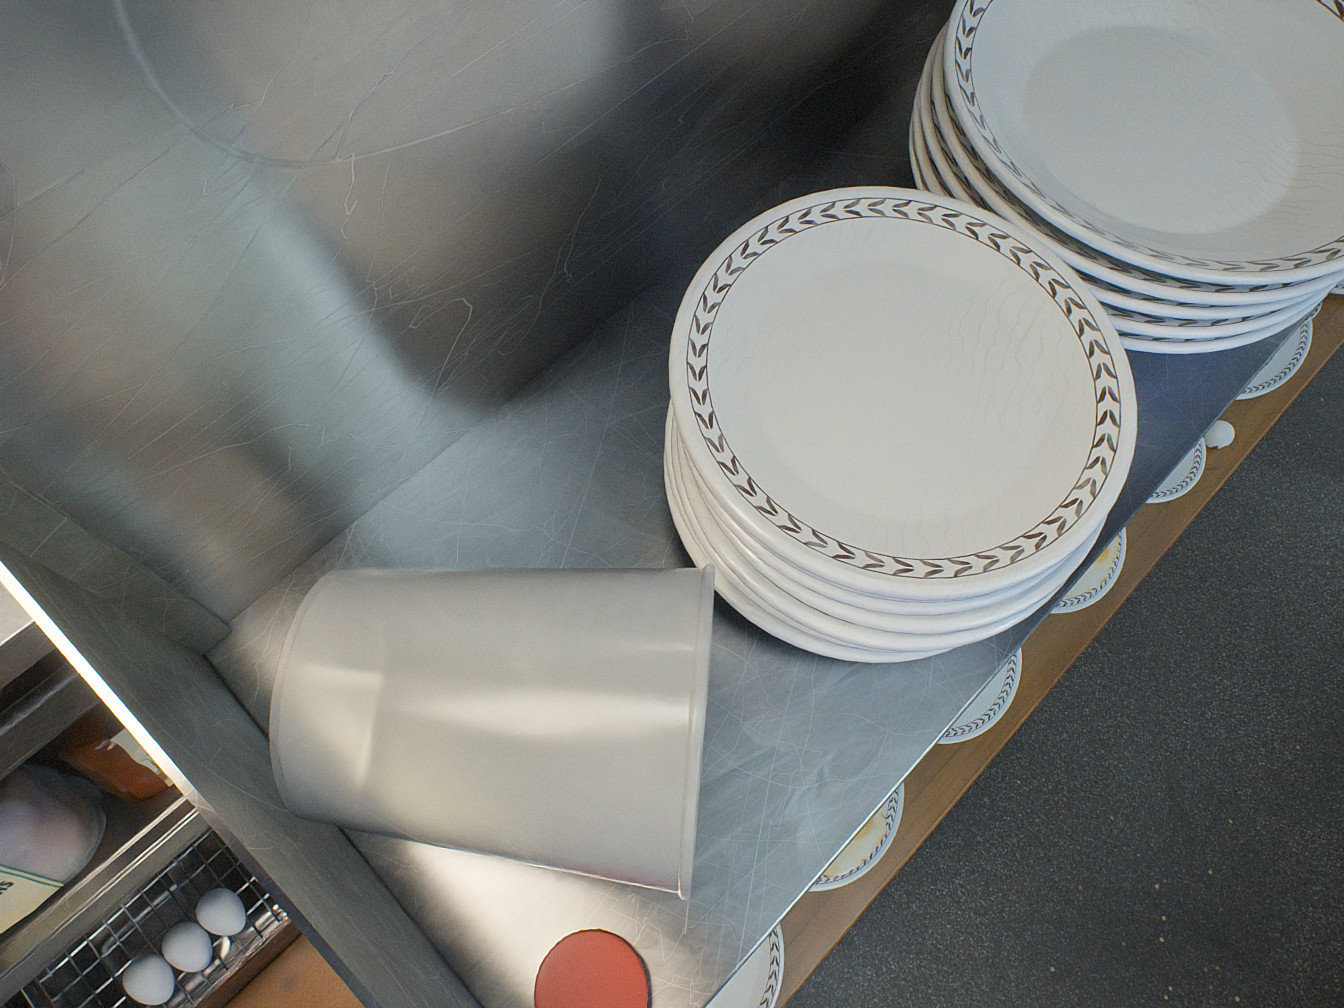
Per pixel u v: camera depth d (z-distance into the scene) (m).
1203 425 0.435
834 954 1.880
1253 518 2.289
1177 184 0.415
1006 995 1.858
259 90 0.222
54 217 0.207
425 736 0.370
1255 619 2.185
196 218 0.234
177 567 0.332
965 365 0.349
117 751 0.735
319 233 0.269
